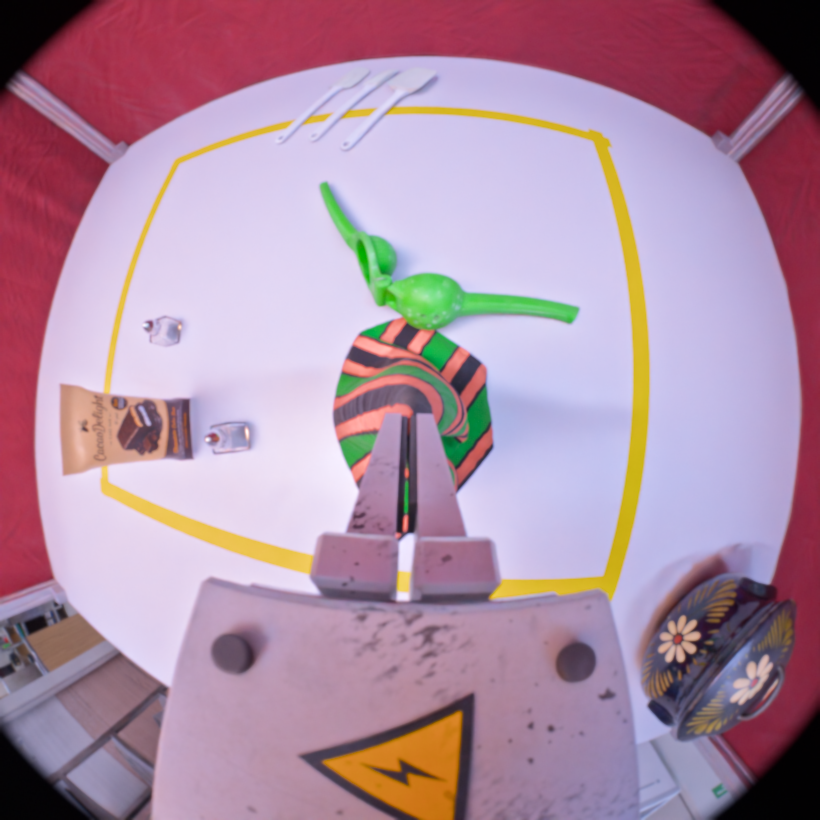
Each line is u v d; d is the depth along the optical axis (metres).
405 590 0.282
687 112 0.218
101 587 0.341
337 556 0.051
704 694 0.098
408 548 0.284
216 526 0.308
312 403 0.299
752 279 0.237
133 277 0.345
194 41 0.180
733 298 0.244
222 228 0.325
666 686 0.153
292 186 0.315
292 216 0.312
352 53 0.305
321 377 0.299
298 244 0.309
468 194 0.290
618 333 0.268
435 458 0.077
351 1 0.178
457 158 0.293
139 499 0.325
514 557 0.272
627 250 0.267
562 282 0.276
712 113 0.179
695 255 0.254
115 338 0.343
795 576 0.152
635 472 0.260
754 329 0.237
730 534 0.234
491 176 0.288
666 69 0.154
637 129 0.264
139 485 0.326
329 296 0.302
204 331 0.319
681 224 0.257
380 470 0.074
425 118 0.301
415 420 0.091
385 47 0.291
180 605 0.314
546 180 0.281
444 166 0.295
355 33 0.255
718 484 0.243
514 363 0.279
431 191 0.295
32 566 0.311
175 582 0.315
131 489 0.328
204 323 0.319
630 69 0.201
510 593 0.270
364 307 0.297
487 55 0.287
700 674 0.123
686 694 0.122
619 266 0.269
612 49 0.176
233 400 0.310
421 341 0.288
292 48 0.272
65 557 0.363
